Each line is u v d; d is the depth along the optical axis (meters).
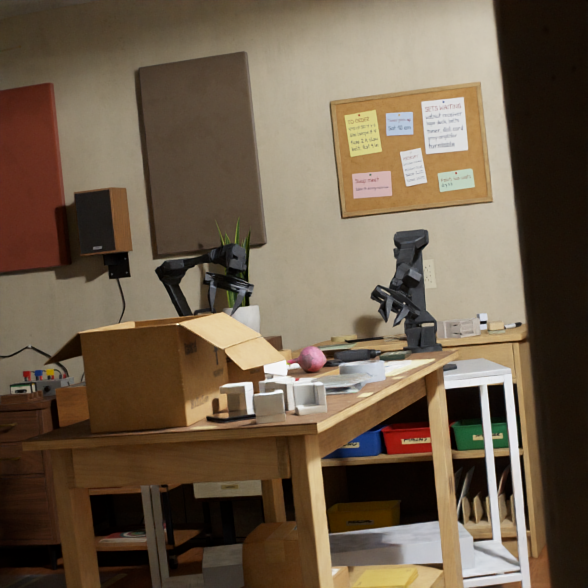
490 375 4.237
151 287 5.951
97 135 5.982
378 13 5.580
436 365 3.744
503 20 1.357
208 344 3.019
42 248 6.044
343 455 5.266
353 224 5.668
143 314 5.970
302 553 2.743
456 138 5.504
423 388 3.922
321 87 5.671
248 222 5.753
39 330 6.125
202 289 5.882
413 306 4.101
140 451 2.822
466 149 5.494
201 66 5.772
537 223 1.359
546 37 1.344
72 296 6.066
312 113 5.689
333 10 5.635
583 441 1.359
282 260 5.768
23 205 6.059
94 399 2.859
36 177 6.032
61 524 2.899
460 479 5.575
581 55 1.335
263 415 2.742
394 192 5.596
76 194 5.815
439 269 5.573
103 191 5.777
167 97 5.825
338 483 5.598
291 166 5.731
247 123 5.727
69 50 5.998
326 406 2.819
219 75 5.750
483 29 5.457
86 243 5.816
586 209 1.344
